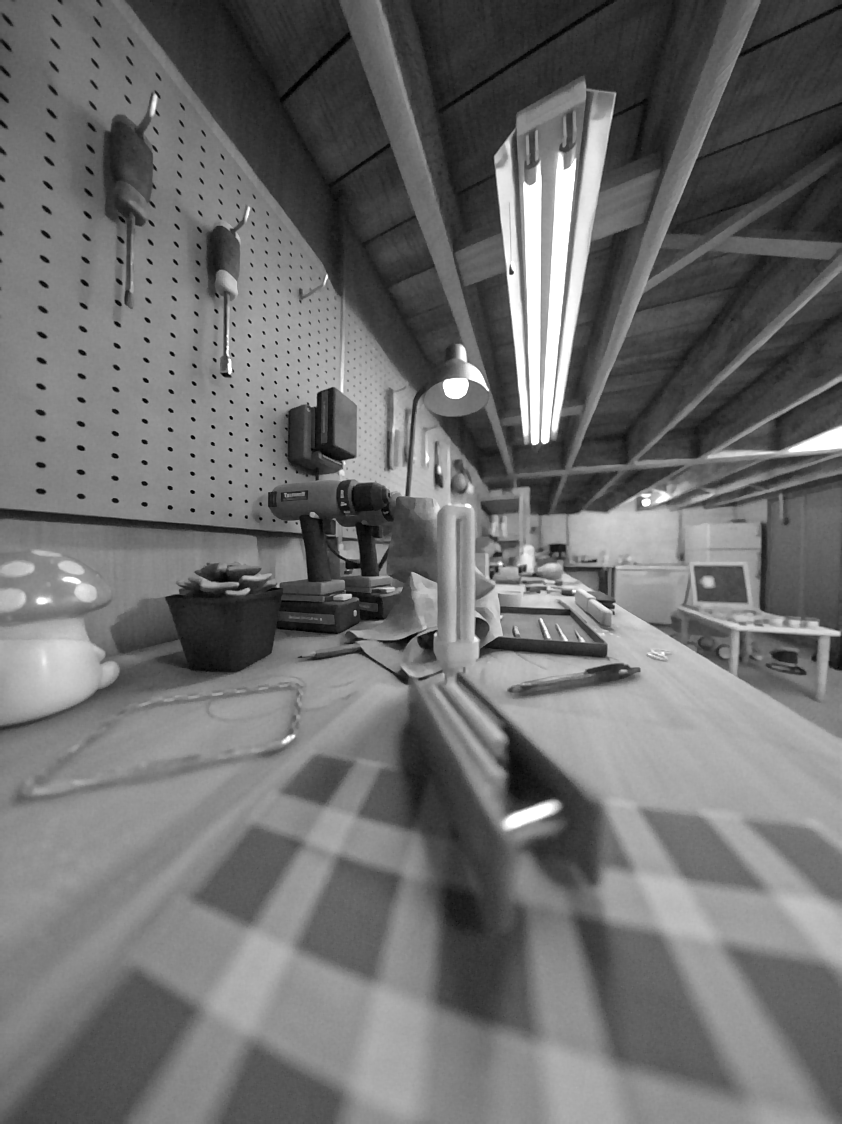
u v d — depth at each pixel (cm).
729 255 71.6
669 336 102.3
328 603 38.2
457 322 74.6
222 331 36.7
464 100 46.3
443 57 41.5
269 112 43.9
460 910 6.6
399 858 8.0
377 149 52.9
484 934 6.1
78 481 24.5
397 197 61.2
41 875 8.1
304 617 38.5
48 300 22.2
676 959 5.5
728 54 30.0
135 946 5.9
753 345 78.1
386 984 5.3
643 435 162.0
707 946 5.7
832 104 44.1
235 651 24.3
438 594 22.2
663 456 186.2
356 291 69.9
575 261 54.8
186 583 24.2
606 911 6.5
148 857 8.8
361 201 61.9
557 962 5.6
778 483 252.0
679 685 21.2
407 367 100.3
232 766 13.3
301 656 27.8
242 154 40.0
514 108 47.2
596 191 41.9
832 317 88.9
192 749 14.4
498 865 6.0
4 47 18.9
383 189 59.6
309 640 34.9
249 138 40.9
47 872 8.1
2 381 20.2
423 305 91.9
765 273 70.1
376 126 49.5
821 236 51.9
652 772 11.3
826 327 91.7
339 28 38.7
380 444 78.2
